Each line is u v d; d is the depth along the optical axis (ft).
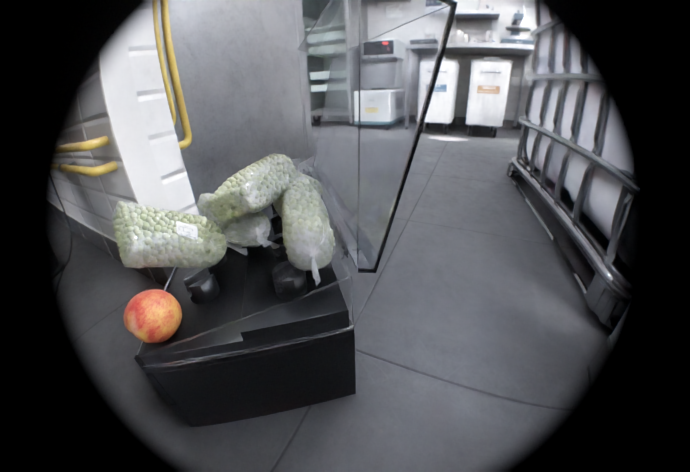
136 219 1.043
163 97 1.858
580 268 2.262
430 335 1.772
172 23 2.027
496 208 3.492
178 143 2.201
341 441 1.214
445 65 7.486
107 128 1.609
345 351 1.226
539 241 2.721
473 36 9.036
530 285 2.131
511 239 2.789
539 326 1.746
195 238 1.184
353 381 1.370
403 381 1.491
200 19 2.265
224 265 1.537
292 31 3.525
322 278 1.320
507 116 9.793
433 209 3.540
